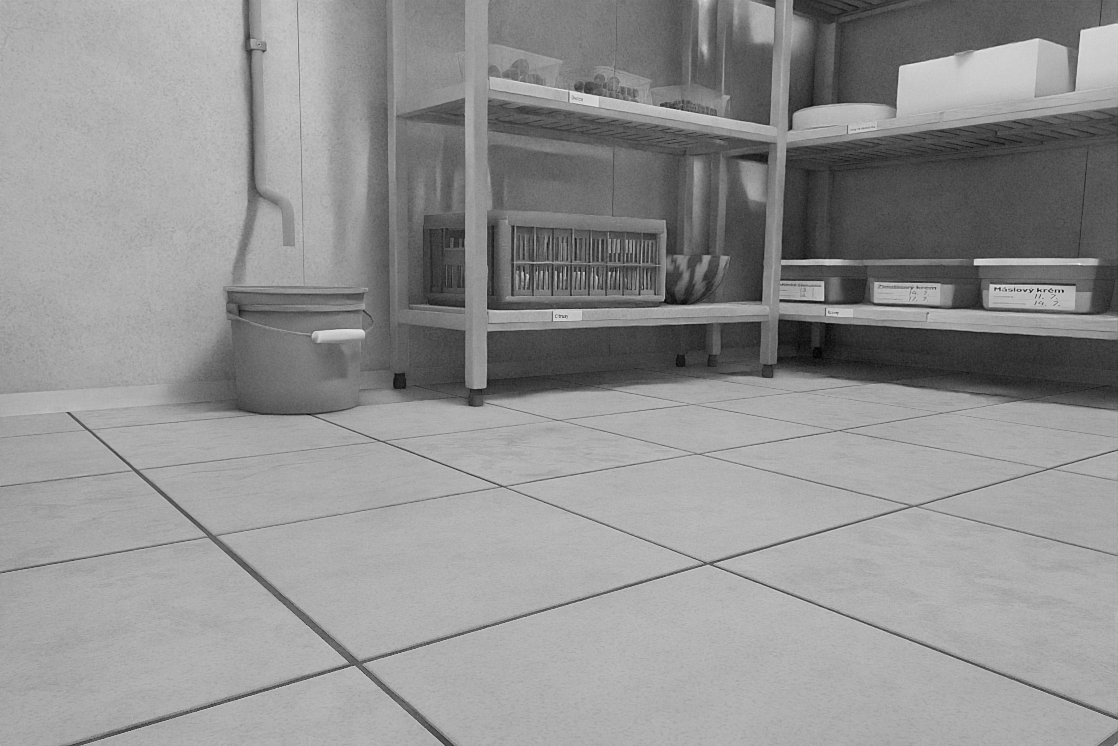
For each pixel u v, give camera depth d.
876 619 0.592
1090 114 1.635
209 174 1.503
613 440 1.206
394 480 0.960
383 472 0.997
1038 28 2.018
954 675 0.512
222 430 1.241
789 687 0.493
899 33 2.277
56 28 1.348
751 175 2.359
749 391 1.734
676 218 2.202
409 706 0.468
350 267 1.677
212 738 0.432
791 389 1.773
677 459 1.089
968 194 2.163
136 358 1.461
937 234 2.229
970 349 2.182
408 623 0.573
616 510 0.851
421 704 0.467
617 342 2.121
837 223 2.451
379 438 1.196
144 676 0.496
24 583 0.639
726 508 0.865
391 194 1.656
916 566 0.701
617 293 1.678
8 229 1.335
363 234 1.687
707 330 2.187
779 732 0.444
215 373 1.542
